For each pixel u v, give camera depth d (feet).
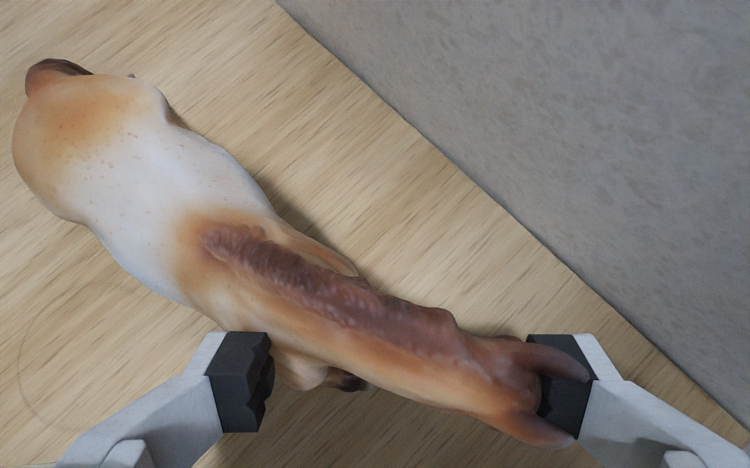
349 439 0.704
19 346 0.755
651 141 0.439
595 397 0.285
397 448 0.699
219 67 0.889
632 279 0.650
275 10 0.921
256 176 0.825
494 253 0.776
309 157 0.832
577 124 0.503
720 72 0.339
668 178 0.457
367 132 0.843
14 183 0.834
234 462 0.699
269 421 0.714
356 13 0.712
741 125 0.357
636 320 0.731
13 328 0.763
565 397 0.293
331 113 0.855
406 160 0.826
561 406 0.297
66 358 0.748
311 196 0.812
